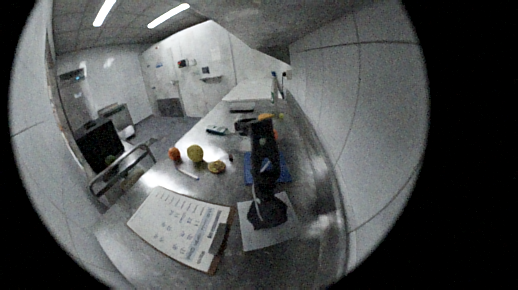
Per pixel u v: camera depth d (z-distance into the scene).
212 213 0.260
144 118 3.663
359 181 0.090
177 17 2.381
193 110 3.242
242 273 0.078
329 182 0.178
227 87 2.649
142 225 0.198
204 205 0.289
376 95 0.080
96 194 0.298
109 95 2.474
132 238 0.143
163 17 2.048
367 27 0.061
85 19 0.758
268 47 0.812
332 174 0.188
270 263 0.089
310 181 0.277
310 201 0.213
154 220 0.226
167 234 0.187
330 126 0.267
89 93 1.487
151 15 1.858
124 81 2.928
